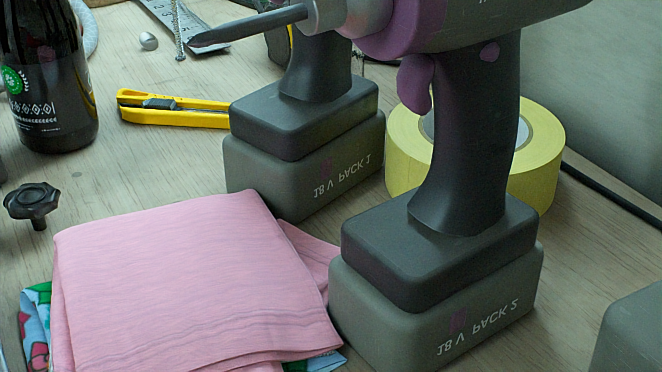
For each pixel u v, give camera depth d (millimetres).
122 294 418
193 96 689
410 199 412
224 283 426
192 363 381
